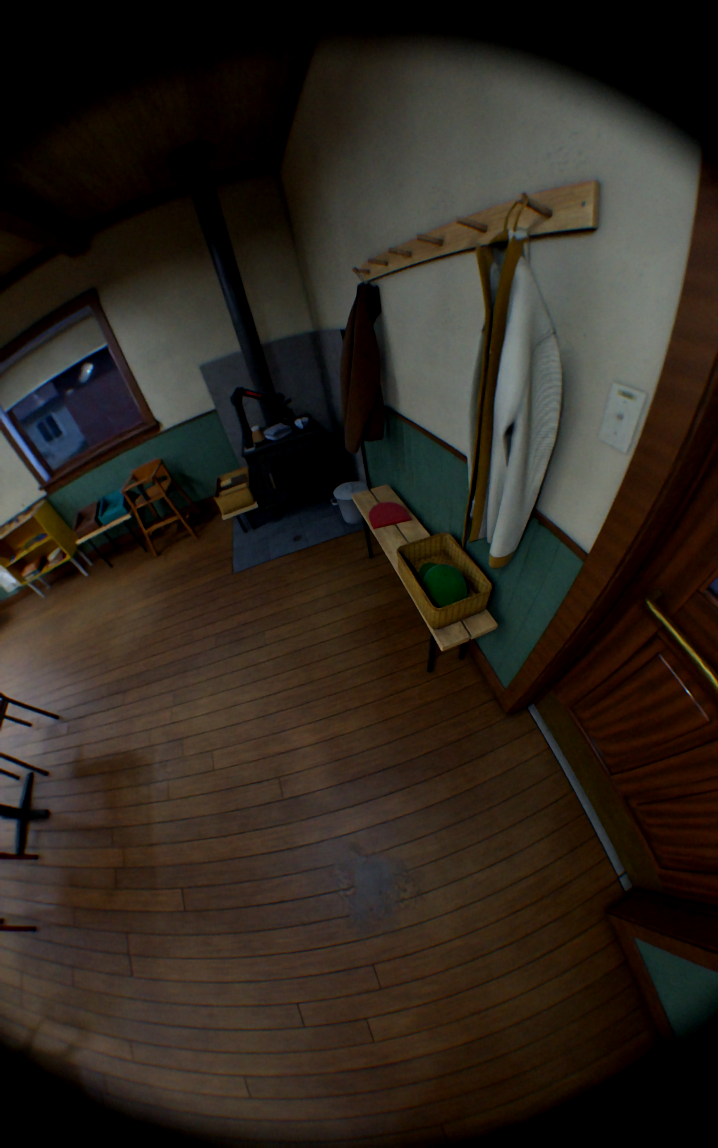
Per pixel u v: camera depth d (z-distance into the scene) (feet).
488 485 2.209
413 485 4.880
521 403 1.449
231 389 7.293
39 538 7.394
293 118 1.866
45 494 7.234
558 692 3.326
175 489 8.966
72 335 4.838
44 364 4.968
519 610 3.069
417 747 4.024
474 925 2.346
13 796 3.956
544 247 1.029
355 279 3.433
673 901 1.356
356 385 3.891
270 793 3.899
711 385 0.681
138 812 3.809
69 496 7.649
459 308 2.015
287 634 5.762
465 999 1.738
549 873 2.525
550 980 1.634
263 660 5.466
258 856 3.307
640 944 1.357
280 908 2.812
